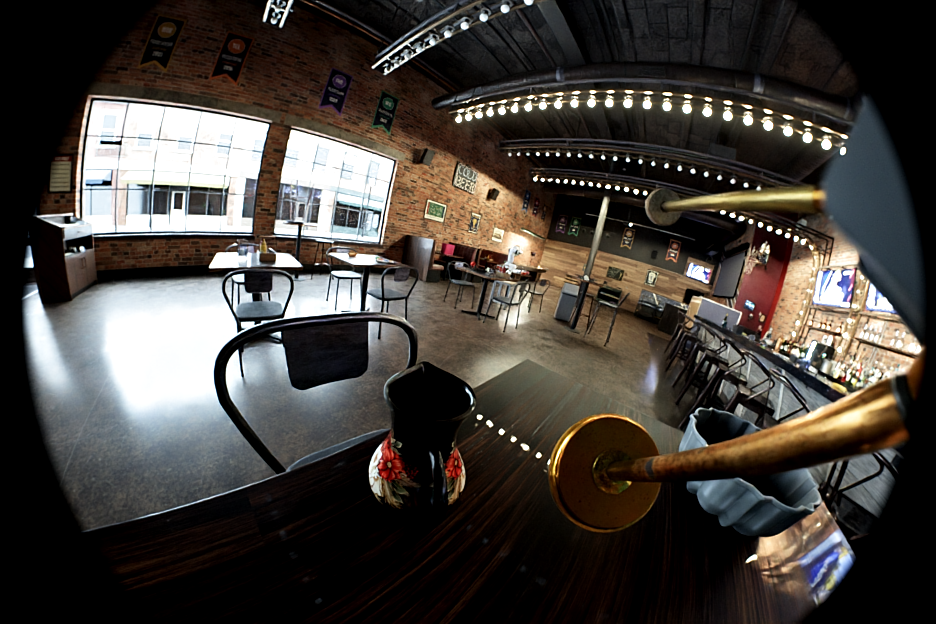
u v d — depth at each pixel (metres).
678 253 9.193
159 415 0.673
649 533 0.186
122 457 0.358
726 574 0.106
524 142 7.779
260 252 1.594
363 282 2.808
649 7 1.409
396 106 4.524
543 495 0.245
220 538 0.093
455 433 0.173
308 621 0.072
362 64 3.443
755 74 1.094
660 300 9.010
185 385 0.955
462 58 3.746
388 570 0.134
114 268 1.467
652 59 2.352
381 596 0.110
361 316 0.510
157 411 0.682
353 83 3.561
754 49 1.041
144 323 1.183
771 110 1.086
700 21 1.184
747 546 0.128
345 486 0.202
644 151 3.737
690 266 8.768
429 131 5.520
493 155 7.713
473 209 8.013
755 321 5.036
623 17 1.754
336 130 3.846
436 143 5.852
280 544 0.118
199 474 0.582
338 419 1.296
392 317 0.576
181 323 1.475
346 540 0.148
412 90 4.595
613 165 6.322
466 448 0.303
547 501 0.236
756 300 4.976
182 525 0.080
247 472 0.735
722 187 5.140
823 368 1.710
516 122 6.429
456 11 1.509
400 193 5.711
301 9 1.917
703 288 8.589
